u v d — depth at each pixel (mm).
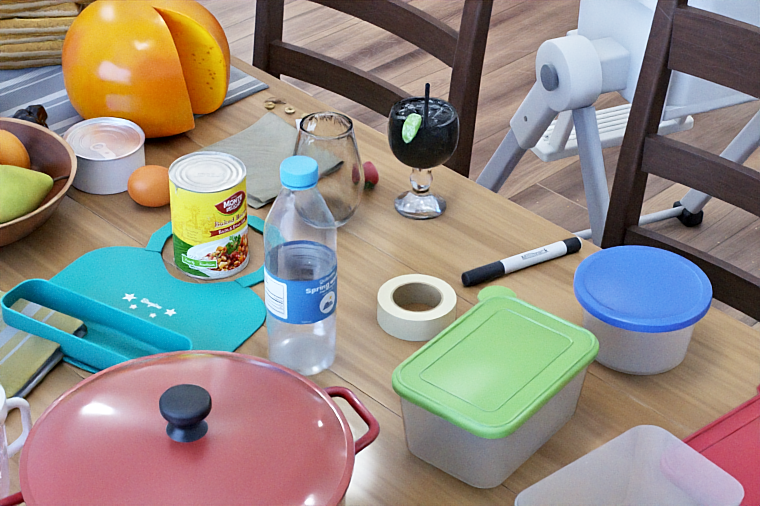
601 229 2268
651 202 3093
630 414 1391
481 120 3349
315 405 1193
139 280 1537
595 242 2292
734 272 1802
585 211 3061
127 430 1149
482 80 3498
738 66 1728
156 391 1189
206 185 1503
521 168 3189
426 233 1624
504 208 1666
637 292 1427
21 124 1672
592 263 1462
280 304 1382
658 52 1770
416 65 3551
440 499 1296
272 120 1785
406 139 1572
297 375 1235
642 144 1817
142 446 1133
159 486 1103
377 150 1760
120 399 1182
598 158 2251
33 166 1662
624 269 1456
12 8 1840
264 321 1492
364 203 1668
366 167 1683
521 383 1297
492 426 1250
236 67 1917
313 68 2233
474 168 3185
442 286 1505
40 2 1847
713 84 2219
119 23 1711
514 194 3106
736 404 1406
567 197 3102
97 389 1197
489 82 3491
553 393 1295
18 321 1442
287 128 1774
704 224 3032
